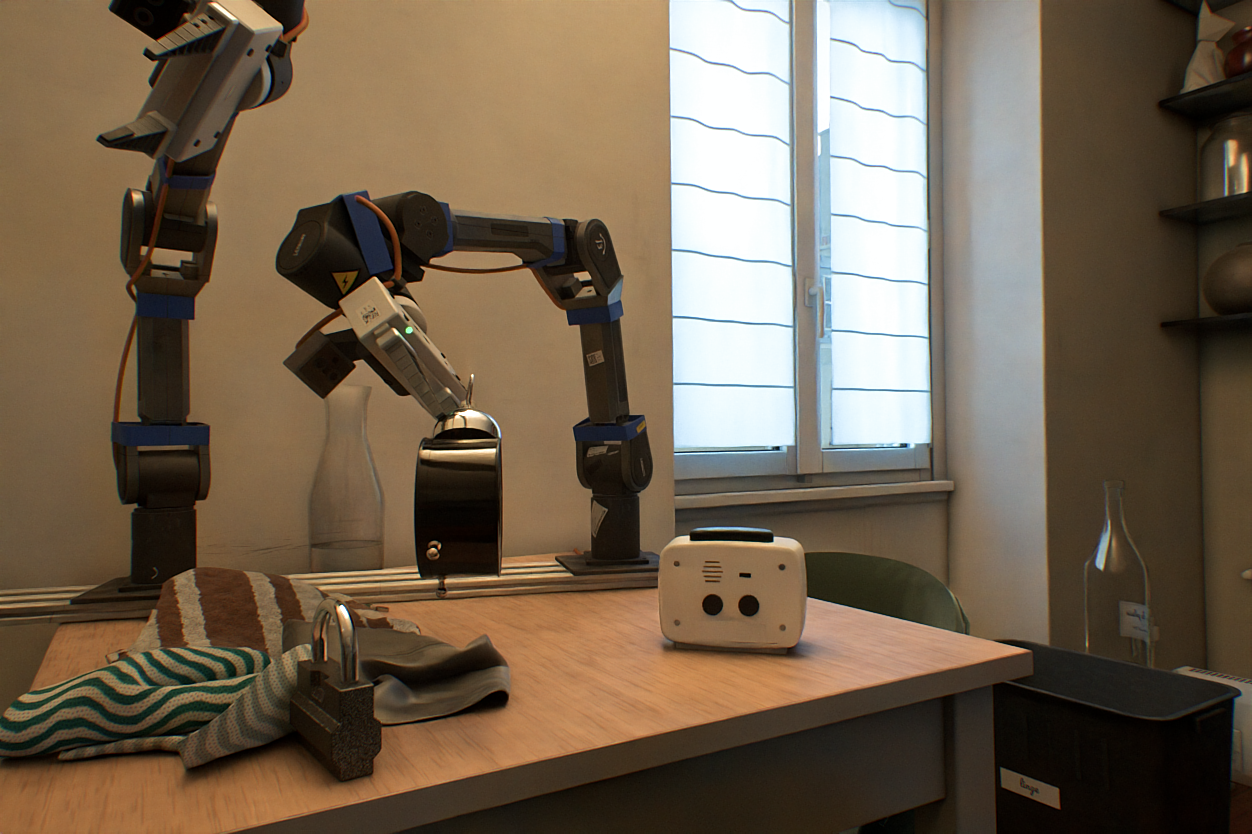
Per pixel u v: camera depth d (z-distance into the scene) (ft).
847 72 7.083
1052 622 7.177
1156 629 7.906
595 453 3.533
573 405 4.660
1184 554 8.454
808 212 6.935
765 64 6.532
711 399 6.271
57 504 3.369
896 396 7.389
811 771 2.105
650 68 4.987
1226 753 5.221
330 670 1.647
